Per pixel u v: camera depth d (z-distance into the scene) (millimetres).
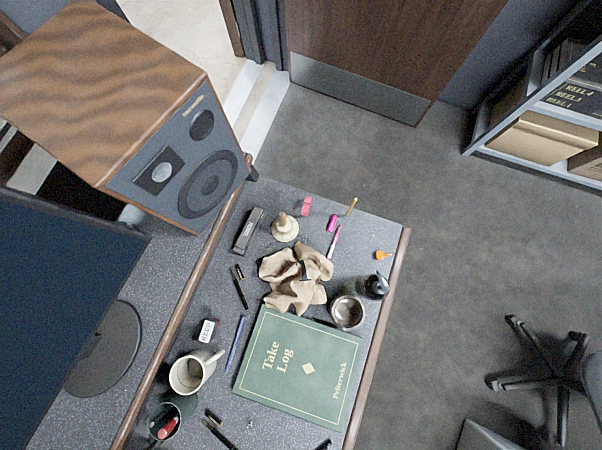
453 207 1587
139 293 598
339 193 1602
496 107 1581
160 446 637
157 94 347
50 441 524
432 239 1536
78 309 418
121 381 552
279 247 773
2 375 342
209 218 617
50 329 383
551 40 1236
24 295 326
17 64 357
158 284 603
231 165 554
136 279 605
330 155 1667
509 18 1214
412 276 1481
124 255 468
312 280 664
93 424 532
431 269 1492
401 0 1080
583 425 1305
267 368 673
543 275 1490
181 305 593
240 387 662
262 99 1763
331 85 1667
